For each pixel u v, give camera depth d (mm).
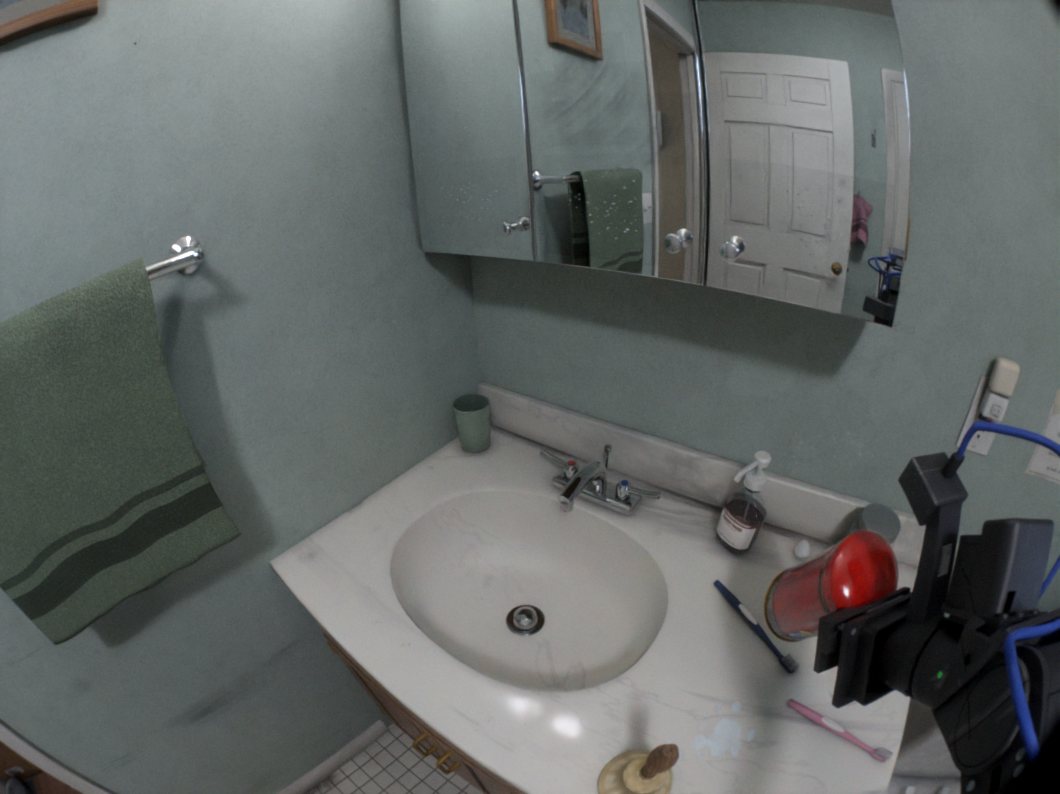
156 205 397
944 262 314
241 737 590
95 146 308
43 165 260
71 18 199
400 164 667
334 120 553
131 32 280
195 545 437
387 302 720
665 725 348
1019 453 259
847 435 485
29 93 205
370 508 742
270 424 597
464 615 665
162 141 376
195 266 454
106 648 381
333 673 783
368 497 769
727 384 601
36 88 210
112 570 344
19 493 247
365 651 480
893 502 446
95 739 314
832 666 190
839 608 217
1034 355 223
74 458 304
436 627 629
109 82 289
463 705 409
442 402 880
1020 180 178
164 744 438
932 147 271
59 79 232
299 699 713
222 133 435
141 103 335
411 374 799
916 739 265
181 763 460
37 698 242
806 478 551
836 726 254
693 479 674
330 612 537
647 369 687
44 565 267
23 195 249
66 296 285
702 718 344
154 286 423
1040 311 203
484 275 840
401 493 776
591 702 397
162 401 390
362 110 582
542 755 341
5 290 258
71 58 231
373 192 643
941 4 151
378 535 681
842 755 220
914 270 351
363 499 770
